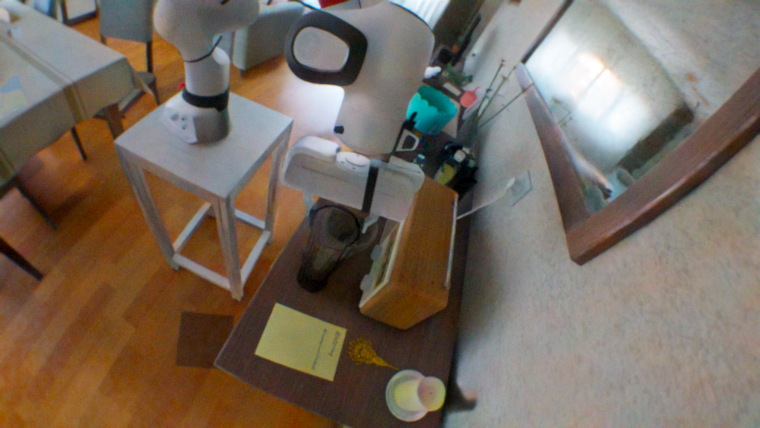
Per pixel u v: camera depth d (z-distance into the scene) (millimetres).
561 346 354
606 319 306
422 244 493
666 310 230
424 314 471
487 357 499
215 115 612
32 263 692
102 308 816
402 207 409
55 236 817
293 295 509
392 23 261
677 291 226
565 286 411
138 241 1057
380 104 307
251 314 452
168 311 973
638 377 221
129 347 804
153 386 775
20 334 530
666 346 209
